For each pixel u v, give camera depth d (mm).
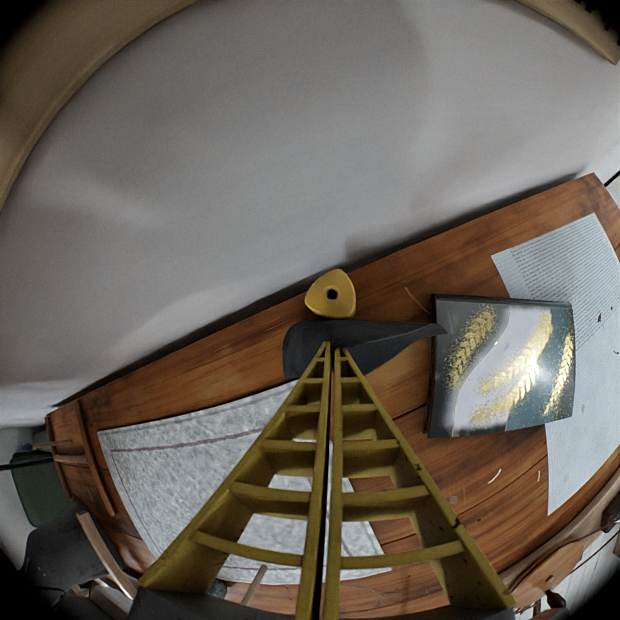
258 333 234
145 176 71
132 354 249
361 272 230
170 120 55
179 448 212
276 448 55
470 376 169
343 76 63
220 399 223
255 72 52
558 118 86
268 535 167
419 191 167
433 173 147
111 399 254
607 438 97
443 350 180
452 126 101
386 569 130
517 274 195
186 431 216
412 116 91
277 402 209
